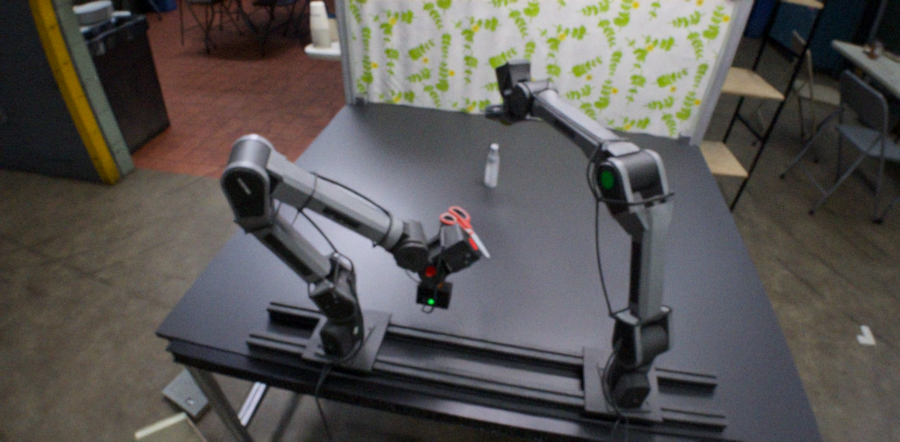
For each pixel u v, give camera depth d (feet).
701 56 4.716
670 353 2.962
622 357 2.369
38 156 8.000
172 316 3.040
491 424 2.607
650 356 2.314
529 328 3.095
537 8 4.752
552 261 3.621
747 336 3.078
